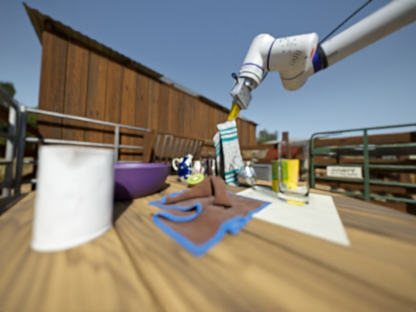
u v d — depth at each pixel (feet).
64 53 4.939
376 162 5.618
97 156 0.523
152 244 0.486
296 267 0.394
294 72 1.607
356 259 0.432
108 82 5.901
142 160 6.898
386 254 0.459
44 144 4.564
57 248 0.444
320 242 0.520
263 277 0.358
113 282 0.335
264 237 0.546
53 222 0.446
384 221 0.721
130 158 6.491
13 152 3.779
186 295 0.306
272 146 8.625
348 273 0.377
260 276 0.361
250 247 0.481
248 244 0.498
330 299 0.304
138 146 6.767
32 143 71.421
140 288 0.321
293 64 1.456
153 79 7.393
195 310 0.276
